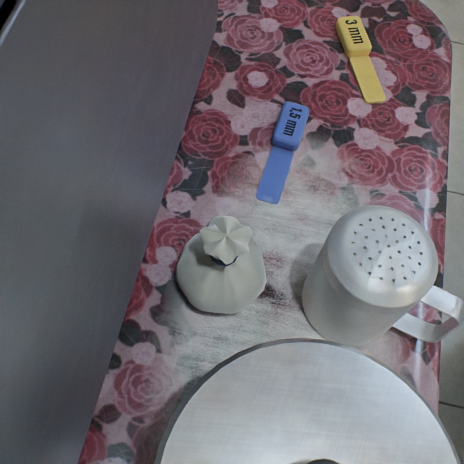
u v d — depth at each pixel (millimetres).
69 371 267
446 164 489
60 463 290
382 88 521
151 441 366
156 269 421
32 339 206
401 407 281
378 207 355
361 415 277
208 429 269
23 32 146
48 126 177
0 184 153
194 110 492
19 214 170
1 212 157
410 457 270
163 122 359
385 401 282
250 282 388
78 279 248
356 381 285
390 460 268
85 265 254
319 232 447
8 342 184
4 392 190
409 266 333
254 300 416
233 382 280
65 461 300
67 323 246
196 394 277
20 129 157
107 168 254
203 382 280
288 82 515
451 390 1153
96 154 233
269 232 443
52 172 189
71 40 179
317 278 369
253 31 541
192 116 489
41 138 173
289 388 280
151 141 335
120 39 230
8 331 182
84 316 272
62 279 225
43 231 193
